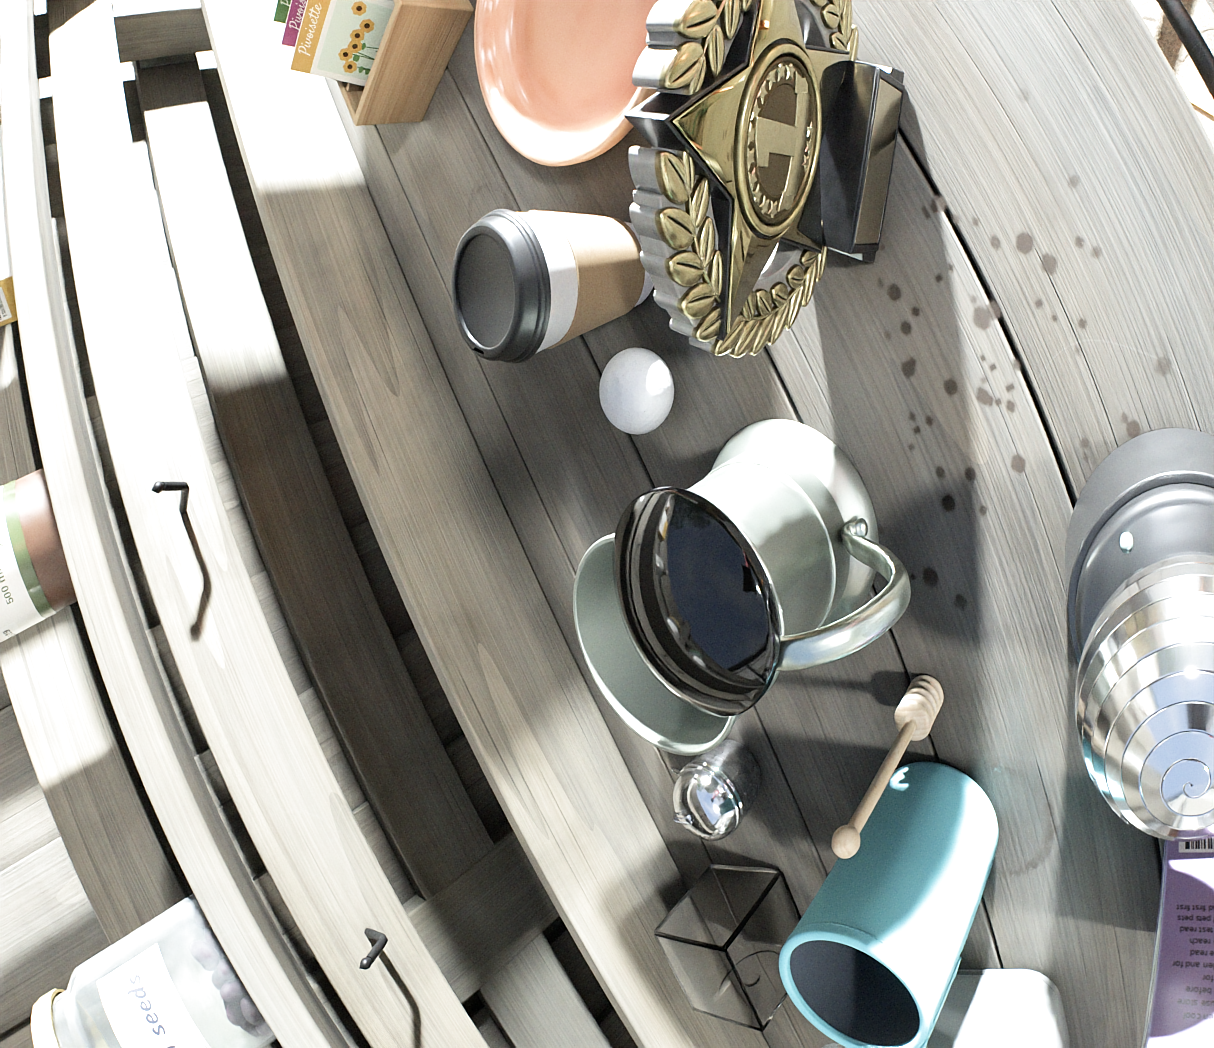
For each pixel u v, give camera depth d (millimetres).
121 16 418
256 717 357
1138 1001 227
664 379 332
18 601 235
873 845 264
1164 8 160
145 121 494
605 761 500
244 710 354
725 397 332
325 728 493
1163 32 527
